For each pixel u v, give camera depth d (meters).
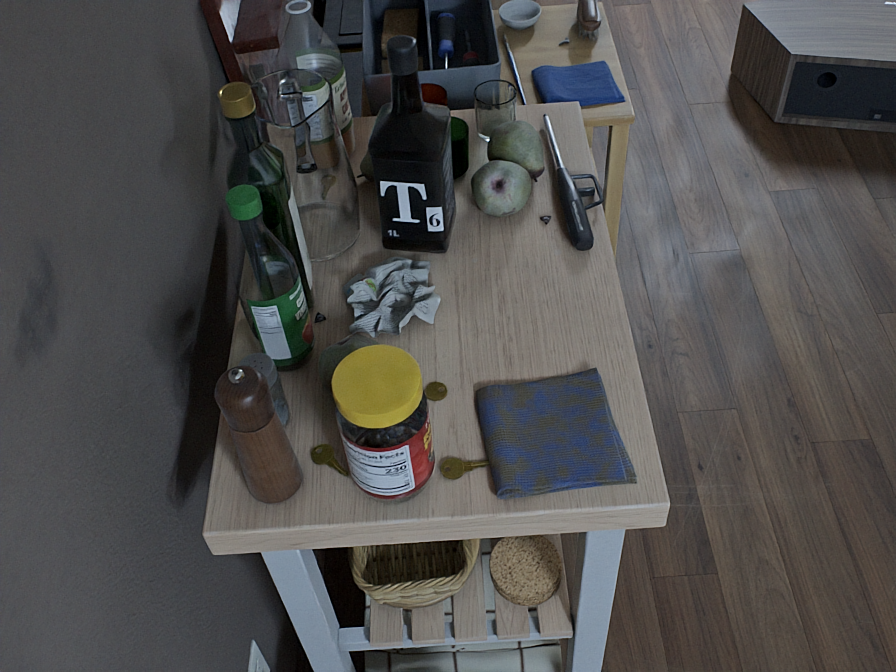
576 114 1.312
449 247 1.148
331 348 0.961
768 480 1.898
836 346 2.118
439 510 0.902
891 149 2.566
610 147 1.487
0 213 0.681
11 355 0.683
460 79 1.388
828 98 2.591
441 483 0.923
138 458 0.927
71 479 0.770
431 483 0.923
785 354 2.112
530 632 1.260
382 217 1.111
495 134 1.195
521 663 1.475
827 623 1.693
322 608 1.169
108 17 0.928
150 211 1.014
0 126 0.690
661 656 1.672
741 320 2.188
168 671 0.972
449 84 1.394
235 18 1.363
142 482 0.934
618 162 1.509
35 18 0.762
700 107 2.748
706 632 1.696
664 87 2.826
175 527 1.026
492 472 0.920
